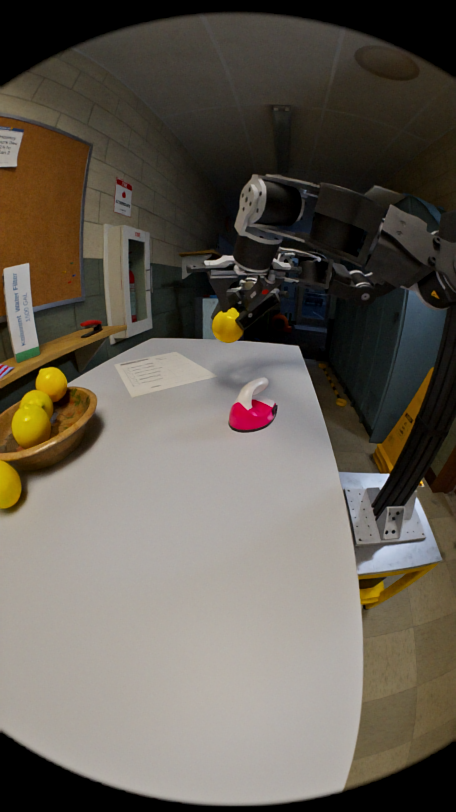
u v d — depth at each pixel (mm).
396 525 482
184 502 246
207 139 1099
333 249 189
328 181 1746
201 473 288
